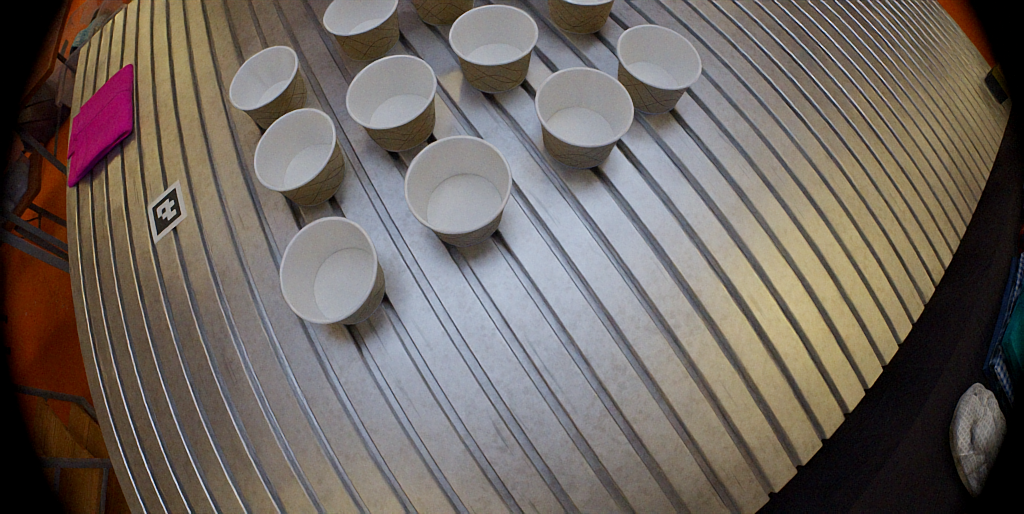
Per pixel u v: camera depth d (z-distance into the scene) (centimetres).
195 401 38.2
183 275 42.6
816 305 41.5
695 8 53.3
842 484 42.7
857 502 38.2
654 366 39.3
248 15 54.9
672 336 40.7
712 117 48.0
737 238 43.4
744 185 44.7
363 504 36.7
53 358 116.8
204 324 40.7
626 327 40.4
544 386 40.1
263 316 42.0
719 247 42.6
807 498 45.6
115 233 44.2
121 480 34.5
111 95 49.3
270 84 48.8
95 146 46.5
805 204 44.0
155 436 36.6
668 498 35.6
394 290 41.7
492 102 49.3
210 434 37.4
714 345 39.7
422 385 39.1
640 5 52.9
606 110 45.4
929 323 53.0
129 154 48.1
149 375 38.8
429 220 43.1
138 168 47.2
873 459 41.8
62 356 117.3
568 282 41.8
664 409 39.2
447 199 43.8
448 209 43.4
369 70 43.0
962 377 41.7
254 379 40.2
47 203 140.5
